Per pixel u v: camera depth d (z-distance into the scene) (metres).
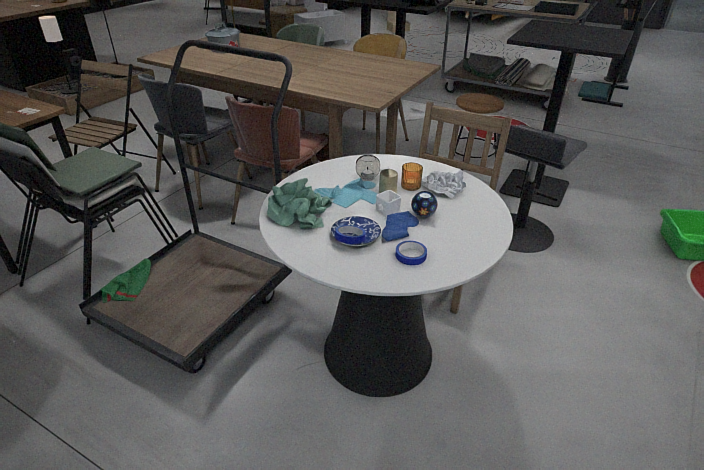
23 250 2.498
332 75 3.040
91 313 2.170
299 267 1.501
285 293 2.526
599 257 2.782
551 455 1.809
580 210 3.189
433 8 4.773
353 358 1.988
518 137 2.504
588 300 2.491
